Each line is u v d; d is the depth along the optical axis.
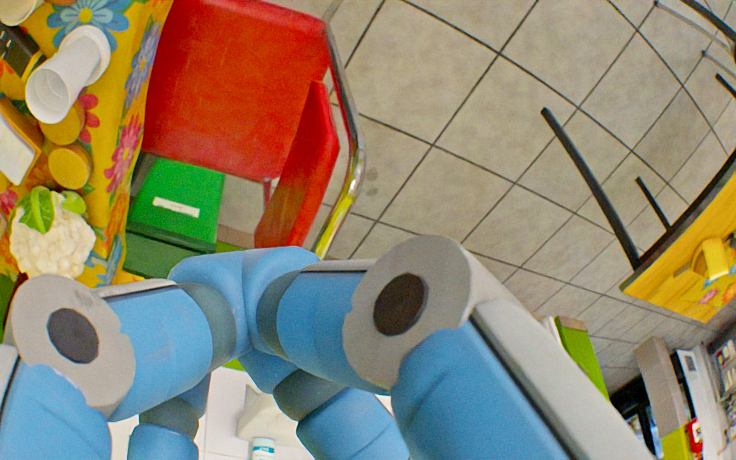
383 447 0.085
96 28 0.384
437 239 0.056
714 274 0.737
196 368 0.067
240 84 0.778
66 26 0.371
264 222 0.765
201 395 0.113
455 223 1.765
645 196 1.582
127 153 0.594
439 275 0.052
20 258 0.478
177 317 0.065
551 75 1.295
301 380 0.091
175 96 0.776
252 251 0.099
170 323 0.063
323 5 1.102
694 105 1.364
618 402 3.807
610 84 1.315
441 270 0.052
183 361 0.063
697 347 3.576
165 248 1.165
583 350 2.315
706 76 1.251
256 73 0.765
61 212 0.512
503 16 1.146
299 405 0.089
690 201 1.799
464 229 1.795
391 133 1.435
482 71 1.283
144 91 0.572
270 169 0.932
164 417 0.098
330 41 0.673
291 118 0.847
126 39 0.406
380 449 0.085
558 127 1.294
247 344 0.087
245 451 1.116
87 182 0.543
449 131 1.443
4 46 0.336
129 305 0.059
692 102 1.354
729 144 1.519
